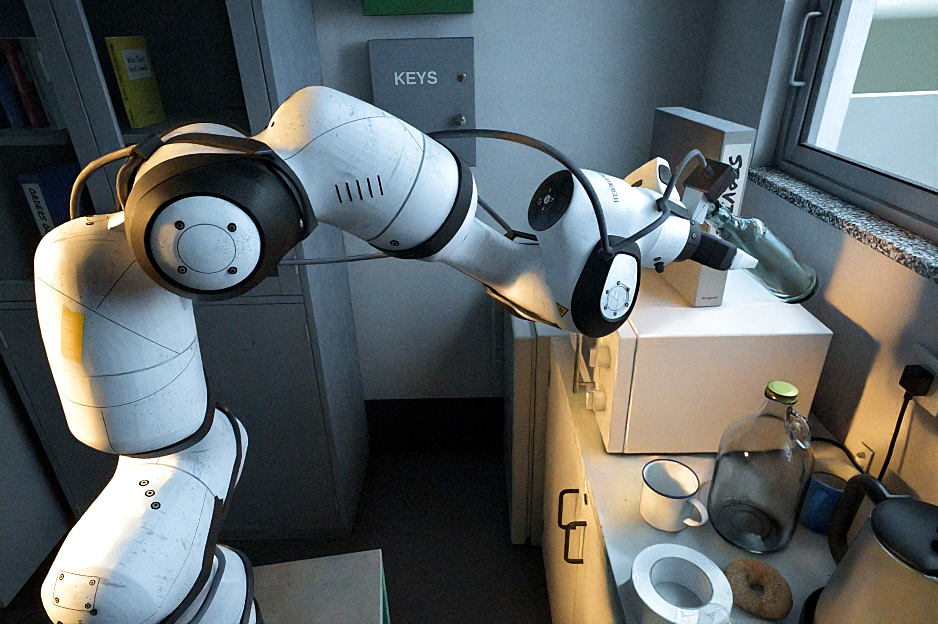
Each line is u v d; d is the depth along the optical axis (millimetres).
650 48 1694
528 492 1809
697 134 995
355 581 883
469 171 513
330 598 858
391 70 1639
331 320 1769
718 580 796
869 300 1031
